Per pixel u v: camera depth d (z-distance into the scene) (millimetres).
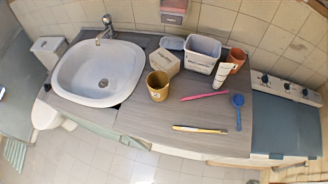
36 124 846
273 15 427
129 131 467
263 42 558
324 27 333
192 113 500
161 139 457
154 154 1209
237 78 572
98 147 1216
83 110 498
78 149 1190
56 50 784
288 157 489
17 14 618
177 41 658
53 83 540
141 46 650
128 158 1184
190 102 520
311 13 326
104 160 1161
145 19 627
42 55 834
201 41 542
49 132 1243
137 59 597
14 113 849
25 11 601
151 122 484
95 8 599
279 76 701
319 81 589
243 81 565
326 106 536
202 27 598
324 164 426
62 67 602
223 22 544
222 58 621
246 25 518
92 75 738
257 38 553
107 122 480
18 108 901
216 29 587
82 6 590
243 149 436
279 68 651
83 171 1091
